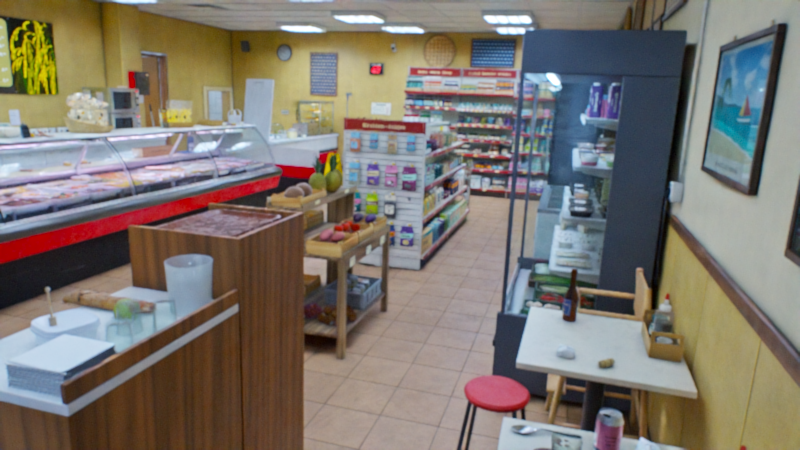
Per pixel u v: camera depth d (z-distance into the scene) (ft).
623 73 8.845
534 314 7.982
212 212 7.778
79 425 4.329
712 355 6.064
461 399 10.330
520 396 7.553
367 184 17.589
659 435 8.300
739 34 6.357
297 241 7.619
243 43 35.194
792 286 4.239
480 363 11.771
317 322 12.204
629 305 9.544
